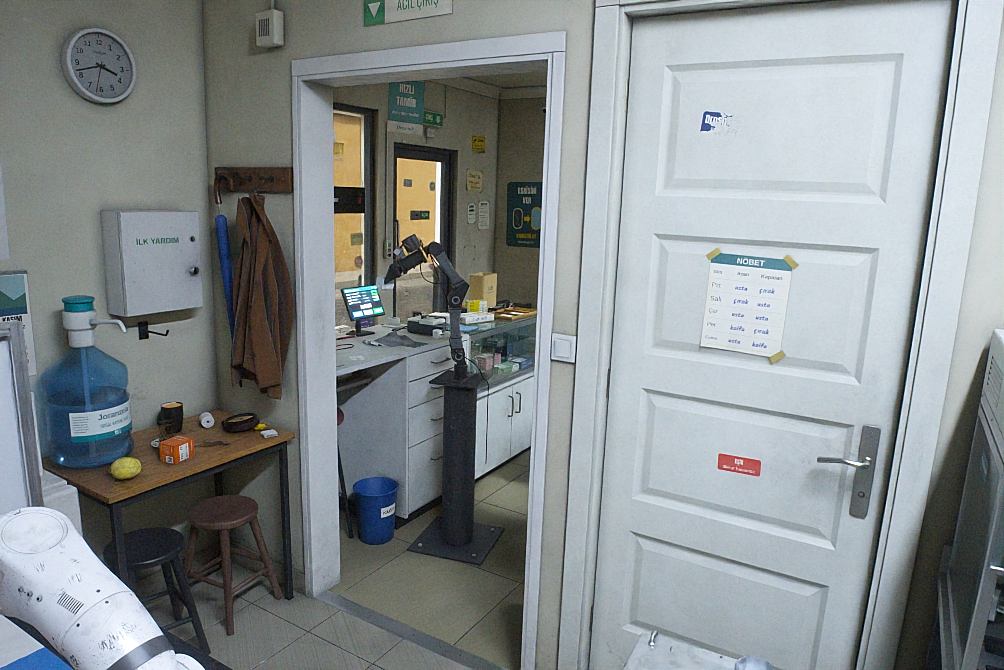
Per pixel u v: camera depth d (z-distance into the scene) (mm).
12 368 1618
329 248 2653
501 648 2565
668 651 1303
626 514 2080
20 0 2092
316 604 2796
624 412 2031
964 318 1501
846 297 1673
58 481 1923
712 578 1970
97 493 2086
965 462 1542
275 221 2603
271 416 2794
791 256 1729
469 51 2039
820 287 1701
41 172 2224
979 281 1475
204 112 2719
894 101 1556
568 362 2042
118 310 2446
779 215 1722
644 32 1825
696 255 1851
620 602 2138
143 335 2619
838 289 1680
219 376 2936
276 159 2549
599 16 1812
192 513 2614
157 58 2516
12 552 759
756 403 1826
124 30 2393
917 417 1568
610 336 2009
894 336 1628
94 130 2355
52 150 2244
